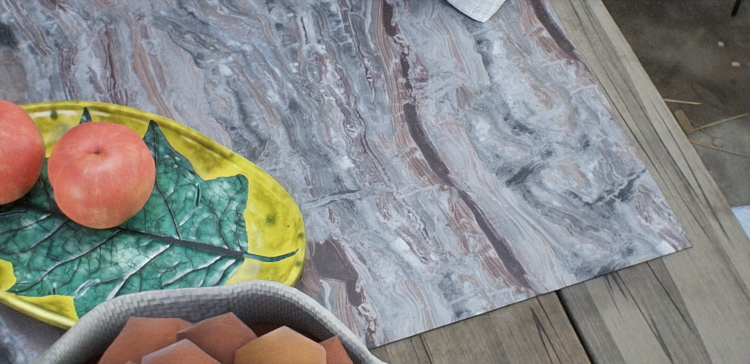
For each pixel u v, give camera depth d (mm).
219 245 951
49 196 976
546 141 1031
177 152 997
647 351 918
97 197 904
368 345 915
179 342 571
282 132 1031
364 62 1079
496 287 947
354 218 982
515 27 1106
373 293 941
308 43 1090
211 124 1035
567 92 1063
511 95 1060
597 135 1036
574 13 1120
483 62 1081
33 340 912
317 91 1058
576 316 935
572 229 980
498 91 1062
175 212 968
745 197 2209
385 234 973
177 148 996
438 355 913
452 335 924
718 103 2335
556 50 1091
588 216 987
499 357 913
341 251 963
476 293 943
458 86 1065
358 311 932
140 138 944
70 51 1080
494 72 1075
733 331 930
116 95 1051
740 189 2220
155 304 620
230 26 1101
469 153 1022
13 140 923
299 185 1000
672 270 961
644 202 996
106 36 1091
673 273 959
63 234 954
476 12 1107
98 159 909
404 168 1012
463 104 1053
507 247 968
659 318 935
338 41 1092
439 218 983
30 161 933
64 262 940
